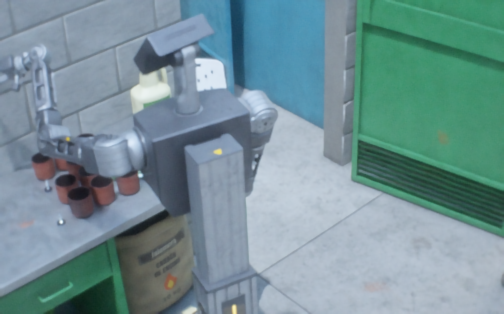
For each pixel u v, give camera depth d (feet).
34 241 7.997
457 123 11.717
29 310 7.889
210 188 6.616
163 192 6.836
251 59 15.950
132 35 9.591
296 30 14.485
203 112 6.875
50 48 8.820
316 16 13.896
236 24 15.865
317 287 11.399
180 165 6.783
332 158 14.117
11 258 7.766
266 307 11.089
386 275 11.543
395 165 12.923
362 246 12.134
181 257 10.068
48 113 7.632
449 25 10.924
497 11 10.378
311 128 15.111
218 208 6.771
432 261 11.748
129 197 8.613
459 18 10.821
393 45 11.782
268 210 13.004
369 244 12.167
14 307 7.725
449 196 12.509
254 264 11.885
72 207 8.234
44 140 7.452
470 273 11.461
